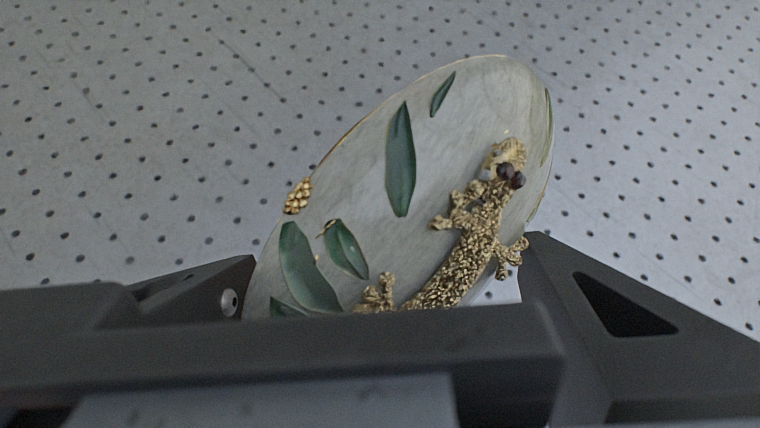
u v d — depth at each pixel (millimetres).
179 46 375
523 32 411
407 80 372
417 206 72
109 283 53
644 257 303
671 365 61
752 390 56
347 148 73
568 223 312
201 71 362
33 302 52
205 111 342
